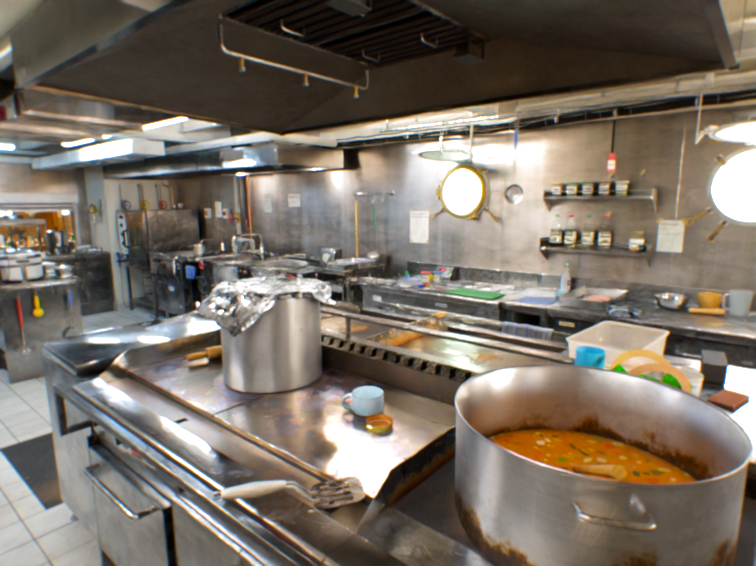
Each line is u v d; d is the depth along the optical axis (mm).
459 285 4029
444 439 1263
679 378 1313
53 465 2937
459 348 2261
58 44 1456
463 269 4235
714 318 2838
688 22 1138
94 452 1851
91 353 2108
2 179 6469
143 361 2042
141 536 1645
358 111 2259
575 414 1311
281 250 5898
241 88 2018
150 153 4737
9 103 2749
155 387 1838
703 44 1271
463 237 4216
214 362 2086
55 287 4449
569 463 1162
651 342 2799
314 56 1787
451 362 1722
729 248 2997
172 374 1944
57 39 1456
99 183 6895
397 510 1082
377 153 4713
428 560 933
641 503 762
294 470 1298
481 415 1257
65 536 2316
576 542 802
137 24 1143
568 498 797
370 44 1656
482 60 1635
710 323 2725
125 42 1445
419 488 1163
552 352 2288
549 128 3609
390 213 4710
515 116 3165
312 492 1150
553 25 1346
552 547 824
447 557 940
